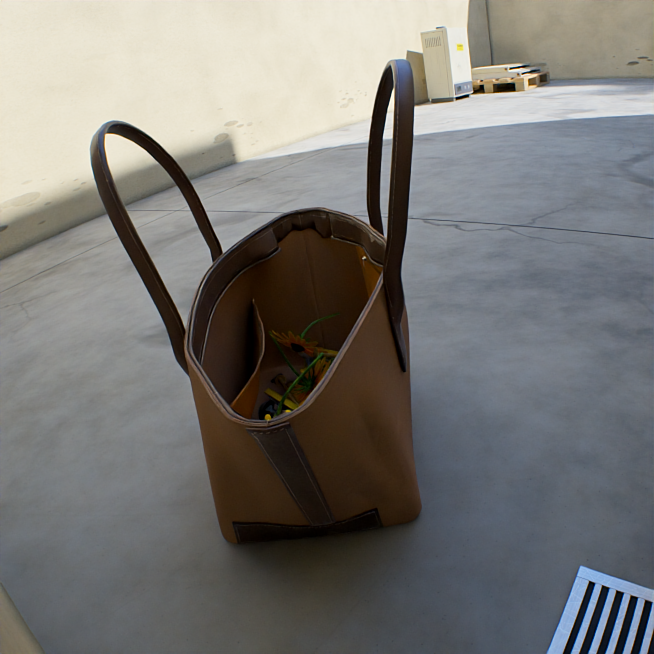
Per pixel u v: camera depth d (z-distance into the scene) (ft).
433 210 4.373
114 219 1.157
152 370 2.688
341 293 2.272
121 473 1.946
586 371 1.980
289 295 2.327
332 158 7.899
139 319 3.374
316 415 0.949
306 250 2.269
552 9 16.853
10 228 6.379
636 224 3.308
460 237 3.649
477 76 15.743
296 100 10.618
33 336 3.491
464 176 5.338
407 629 1.179
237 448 1.083
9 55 5.787
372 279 2.006
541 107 10.232
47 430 2.320
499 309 2.590
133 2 7.070
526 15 17.611
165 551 1.549
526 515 1.425
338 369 1.018
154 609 1.346
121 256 4.986
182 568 1.477
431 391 2.083
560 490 1.477
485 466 1.646
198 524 1.641
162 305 1.271
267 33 9.526
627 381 1.861
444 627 1.162
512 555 1.311
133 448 2.087
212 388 1.024
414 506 1.457
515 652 1.054
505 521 1.424
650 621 1.005
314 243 2.253
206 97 8.695
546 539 1.330
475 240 3.543
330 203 5.234
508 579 1.246
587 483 1.472
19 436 2.308
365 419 1.182
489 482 1.578
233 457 1.200
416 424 1.915
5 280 5.230
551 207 3.932
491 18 18.549
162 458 1.996
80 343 3.203
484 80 15.300
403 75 1.127
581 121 7.828
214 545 1.548
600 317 2.324
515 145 6.554
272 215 5.229
